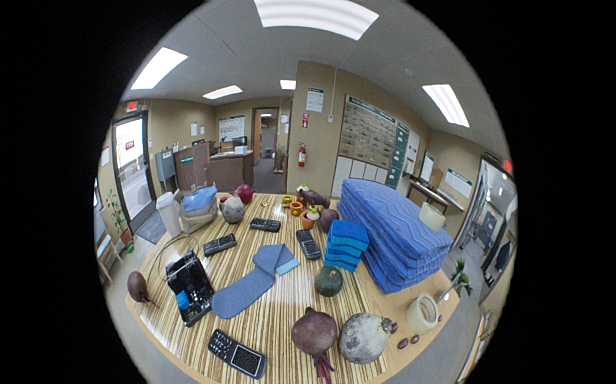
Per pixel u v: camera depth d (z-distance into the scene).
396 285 0.249
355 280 0.307
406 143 1.950
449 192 1.457
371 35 0.362
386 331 0.119
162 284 0.154
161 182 1.458
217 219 0.439
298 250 0.380
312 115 1.755
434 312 0.151
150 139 0.760
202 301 0.181
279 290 0.266
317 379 0.119
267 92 2.686
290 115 1.731
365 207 0.400
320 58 1.101
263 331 0.184
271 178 3.370
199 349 0.103
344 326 0.168
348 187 0.504
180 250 0.269
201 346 0.110
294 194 2.448
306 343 0.133
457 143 0.936
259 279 0.275
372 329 0.131
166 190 1.527
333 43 0.703
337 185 2.419
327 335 0.138
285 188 2.382
